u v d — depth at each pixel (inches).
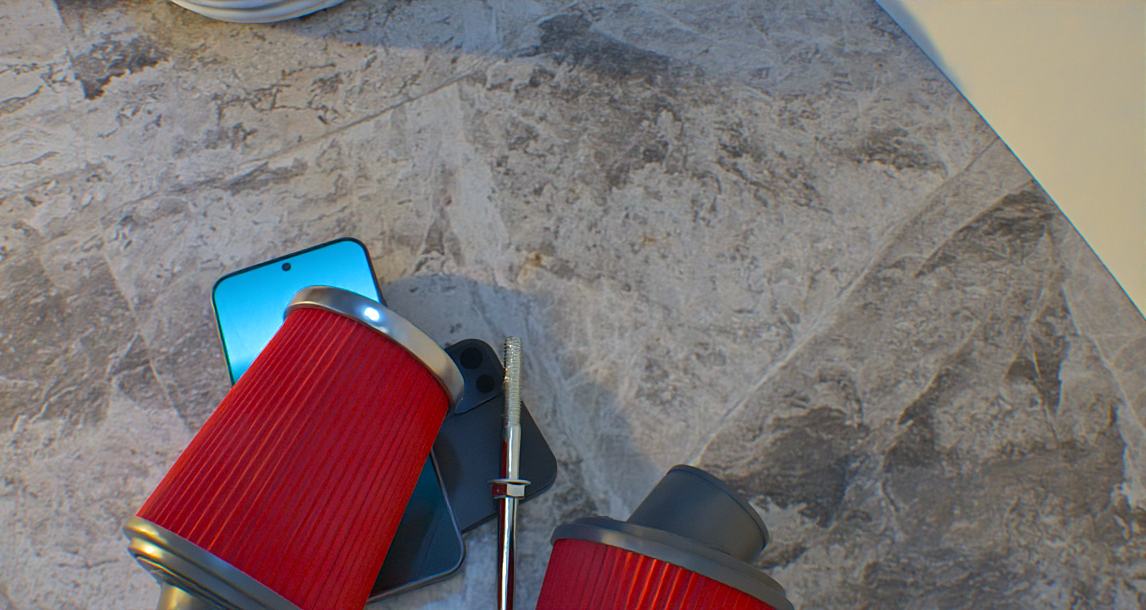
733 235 19.15
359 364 14.39
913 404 17.79
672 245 19.04
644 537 13.54
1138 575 16.39
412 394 14.67
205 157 19.74
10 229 19.03
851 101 20.51
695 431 17.56
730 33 21.17
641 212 19.32
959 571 16.51
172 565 12.64
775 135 20.11
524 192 19.46
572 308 18.49
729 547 14.22
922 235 19.23
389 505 14.31
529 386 17.86
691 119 20.22
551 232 19.12
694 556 13.15
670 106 20.34
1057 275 18.92
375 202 19.34
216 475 13.33
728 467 17.30
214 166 19.65
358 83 20.49
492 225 19.16
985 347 18.27
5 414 17.41
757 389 17.89
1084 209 18.84
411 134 19.98
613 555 13.53
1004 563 16.55
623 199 19.43
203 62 20.73
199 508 12.98
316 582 13.13
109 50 20.90
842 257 19.00
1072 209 19.17
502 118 20.16
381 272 18.73
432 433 15.19
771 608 13.53
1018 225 19.38
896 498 17.07
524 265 18.83
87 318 18.25
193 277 18.64
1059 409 17.75
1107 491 17.07
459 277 18.71
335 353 14.35
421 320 18.35
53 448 17.17
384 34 21.02
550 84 20.52
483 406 17.36
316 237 19.01
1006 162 20.00
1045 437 17.52
